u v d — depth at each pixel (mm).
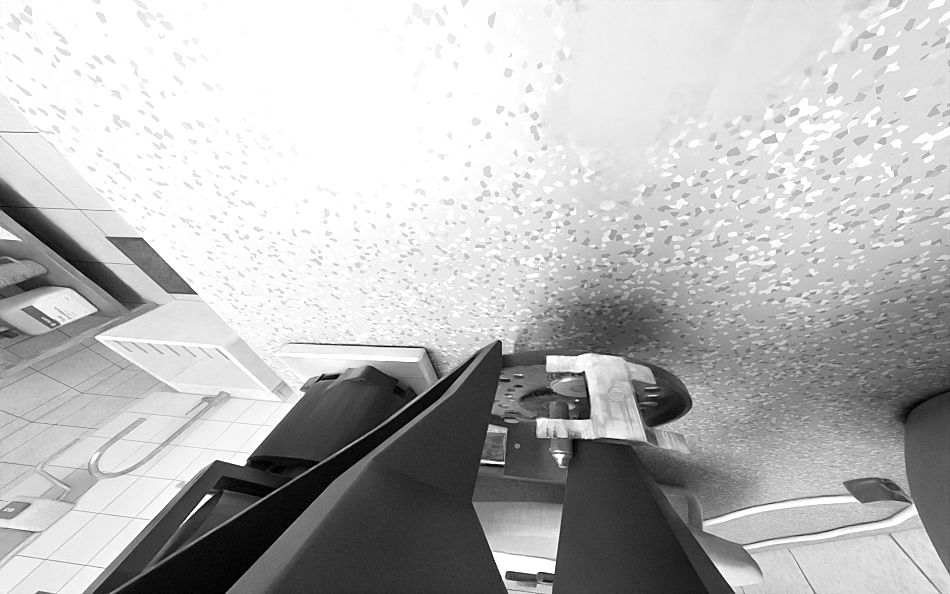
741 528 397
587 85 74
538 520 168
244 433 1413
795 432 194
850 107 73
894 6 61
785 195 89
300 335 170
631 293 123
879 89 70
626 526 75
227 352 1245
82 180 1072
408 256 121
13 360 1140
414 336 159
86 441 1368
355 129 88
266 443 132
